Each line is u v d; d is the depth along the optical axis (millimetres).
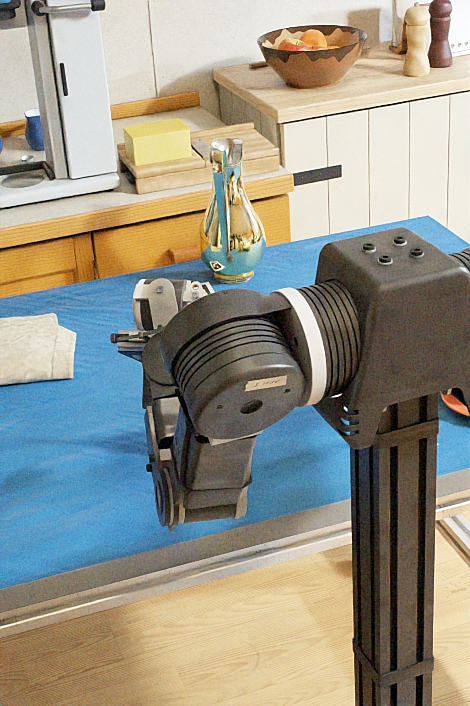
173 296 1229
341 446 1563
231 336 954
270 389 962
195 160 2195
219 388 936
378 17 2753
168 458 1169
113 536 1419
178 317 976
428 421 1065
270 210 2257
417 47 2450
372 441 1020
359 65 2584
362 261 999
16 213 2132
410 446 1072
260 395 964
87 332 1911
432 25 2494
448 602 2477
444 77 2455
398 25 2635
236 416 978
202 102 2688
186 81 2653
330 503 1451
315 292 996
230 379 934
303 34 2505
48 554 1396
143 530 1426
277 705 2248
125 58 2581
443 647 2359
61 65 2072
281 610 2488
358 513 1154
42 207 2151
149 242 2195
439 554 2620
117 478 1530
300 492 1475
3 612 1372
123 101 2621
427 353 1001
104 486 1515
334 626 2434
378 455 1064
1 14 2027
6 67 2499
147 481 1519
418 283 967
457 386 1029
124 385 1748
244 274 2033
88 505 1480
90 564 1374
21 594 1357
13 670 2379
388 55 2644
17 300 2039
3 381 1756
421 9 2418
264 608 2497
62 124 2142
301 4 2672
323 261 1037
